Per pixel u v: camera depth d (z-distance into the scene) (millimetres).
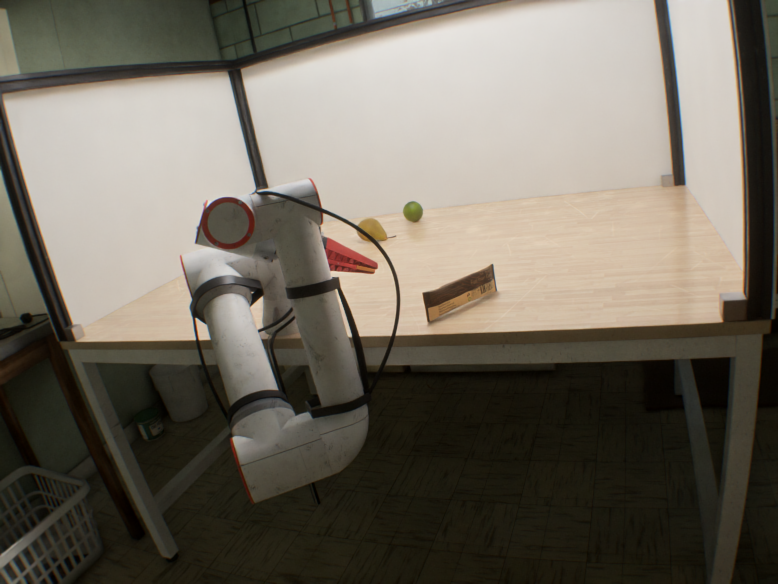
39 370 2122
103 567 1713
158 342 1295
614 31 1706
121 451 1565
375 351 1093
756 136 723
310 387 2647
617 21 1690
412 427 2259
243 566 1650
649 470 1705
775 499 1424
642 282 1053
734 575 1230
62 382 1635
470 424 2195
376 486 1937
